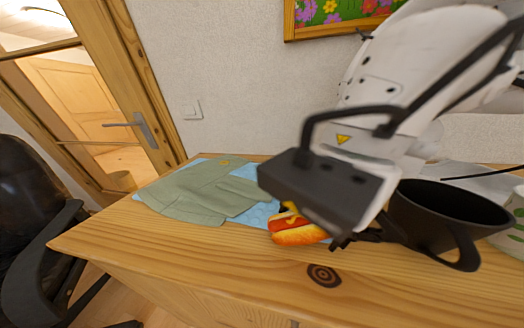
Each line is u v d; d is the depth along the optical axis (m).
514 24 0.068
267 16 0.346
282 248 0.206
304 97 0.422
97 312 0.647
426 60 0.091
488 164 0.399
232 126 0.524
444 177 0.348
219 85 0.457
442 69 0.091
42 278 0.420
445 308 0.142
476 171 0.334
